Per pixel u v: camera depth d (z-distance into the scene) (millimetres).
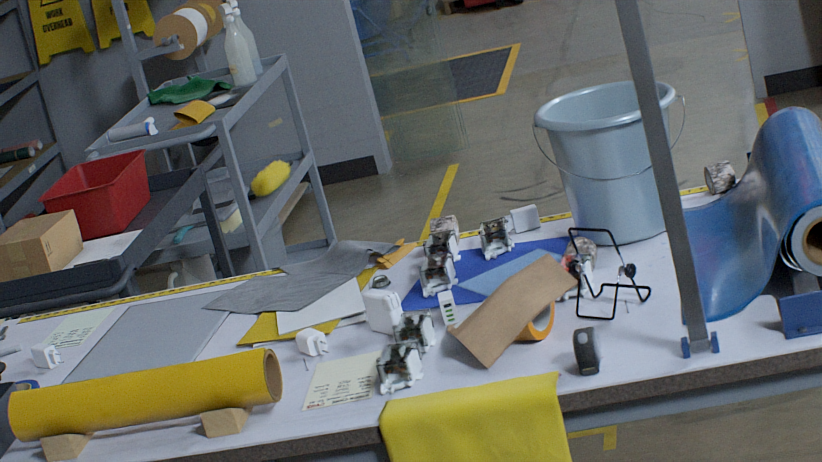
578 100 3087
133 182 4316
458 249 3200
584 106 3092
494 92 8256
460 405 2446
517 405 2423
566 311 2723
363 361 2738
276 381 2643
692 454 3887
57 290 3824
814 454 3710
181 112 4905
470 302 2880
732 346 2401
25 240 3905
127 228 4222
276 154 7308
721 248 2803
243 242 4898
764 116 6583
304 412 2589
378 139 7211
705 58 7840
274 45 7120
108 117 7362
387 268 3199
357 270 3174
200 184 4457
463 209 6399
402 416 2464
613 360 2471
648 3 9575
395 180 7092
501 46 9404
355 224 6587
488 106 8005
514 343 2645
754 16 6755
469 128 7664
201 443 2570
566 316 2701
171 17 6284
